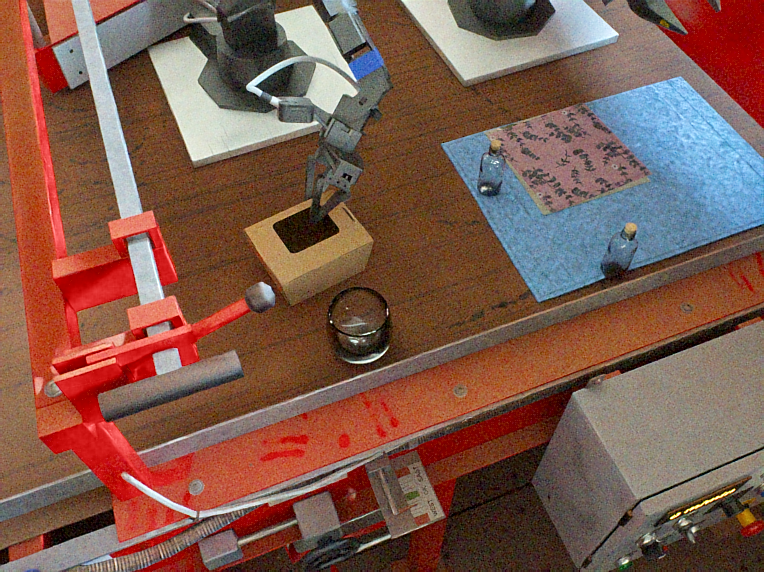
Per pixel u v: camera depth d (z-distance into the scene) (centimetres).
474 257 107.9
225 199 114.9
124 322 101.0
